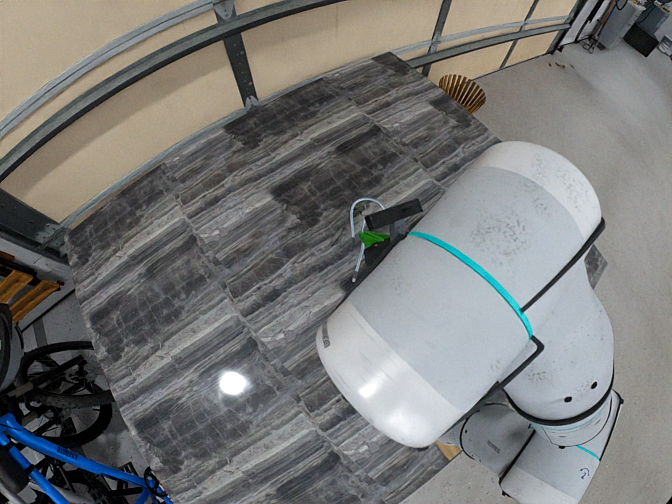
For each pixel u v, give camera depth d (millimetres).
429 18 1266
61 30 475
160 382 638
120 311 703
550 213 116
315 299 733
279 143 918
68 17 462
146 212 821
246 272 756
